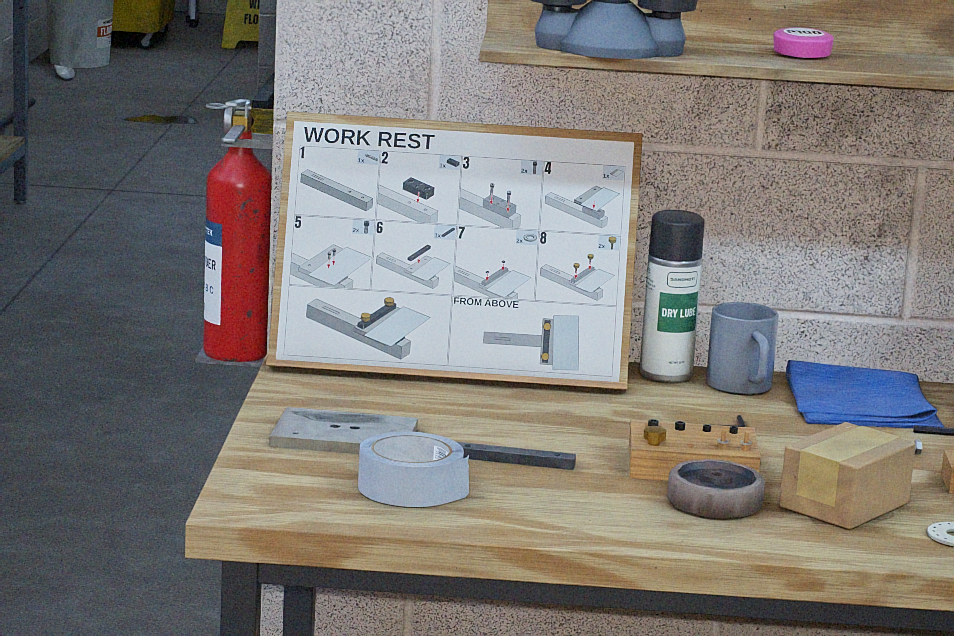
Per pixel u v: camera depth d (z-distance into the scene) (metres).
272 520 2.318
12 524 4.643
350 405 2.679
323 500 2.380
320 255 2.803
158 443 5.150
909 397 2.794
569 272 2.792
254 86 9.274
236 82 9.336
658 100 2.820
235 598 2.362
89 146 8.046
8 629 4.159
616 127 2.832
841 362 2.901
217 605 4.310
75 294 6.260
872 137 2.818
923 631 2.997
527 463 2.513
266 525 2.304
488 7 2.787
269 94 8.248
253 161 2.932
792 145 2.826
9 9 9.141
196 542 2.303
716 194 2.848
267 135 2.952
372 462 2.375
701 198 2.851
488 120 2.838
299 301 2.798
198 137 8.284
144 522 4.691
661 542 2.316
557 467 2.509
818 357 2.900
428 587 2.347
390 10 2.806
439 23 2.810
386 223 2.805
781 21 2.772
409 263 2.799
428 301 2.793
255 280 2.956
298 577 2.352
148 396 5.462
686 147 2.837
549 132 2.811
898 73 2.634
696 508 2.385
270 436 2.526
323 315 2.796
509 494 2.425
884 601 2.281
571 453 2.522
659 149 2.839
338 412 2.614
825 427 2.693
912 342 2.888
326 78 2.834
